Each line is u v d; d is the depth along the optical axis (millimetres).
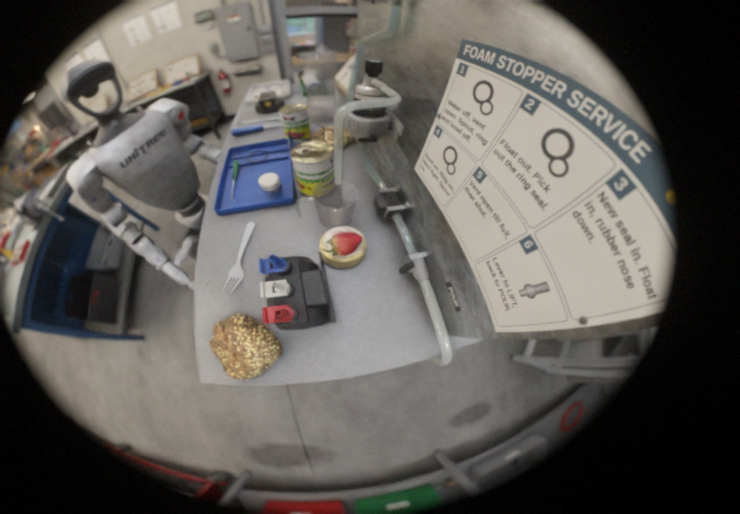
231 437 640
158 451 439
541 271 105
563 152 72
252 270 332
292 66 789
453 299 230
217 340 243
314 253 348
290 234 369
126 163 285
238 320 260
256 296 308
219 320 284
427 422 700
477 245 177
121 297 916
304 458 586
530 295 115
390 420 733
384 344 265
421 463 515
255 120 611
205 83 1754
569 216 79
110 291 862
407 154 281
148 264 1257
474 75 111
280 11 476
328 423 737
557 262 91
